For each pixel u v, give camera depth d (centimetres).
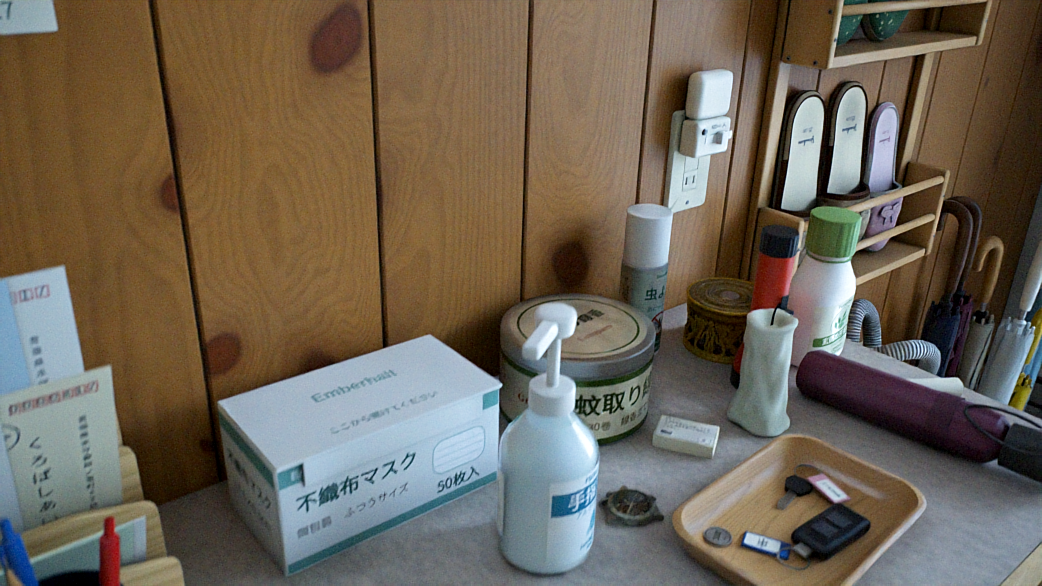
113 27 55.4
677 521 65.4
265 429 62.3
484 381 69.5
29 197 55.6
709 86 91.7
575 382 75.2
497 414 70.6
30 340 53.0
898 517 69.3
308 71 65.0
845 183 119.7
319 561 63.8
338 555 64.6
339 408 65.1
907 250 131.4
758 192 108.4
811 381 85.2
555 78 81.4
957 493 73.8
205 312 66.3
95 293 60.4
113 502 57.3
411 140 73.2
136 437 66.1
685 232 103.2
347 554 64.7
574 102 84.0
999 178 161.9
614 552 65.8
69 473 53.0
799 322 91.5
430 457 67.4
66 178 56.6
